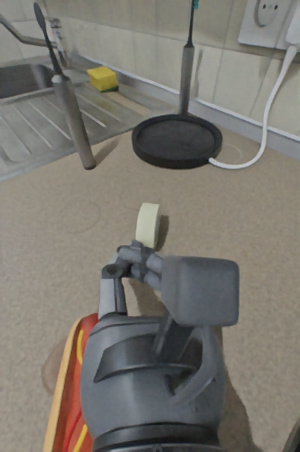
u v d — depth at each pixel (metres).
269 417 0.147
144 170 0.340
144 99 0.538
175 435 0.066
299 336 0.180
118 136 0.416
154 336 0.088
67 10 0.679
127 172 0.337
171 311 0.052
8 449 0.139
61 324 0.189
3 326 0.188
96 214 0.278
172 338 0.071
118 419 0.072
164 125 0.411
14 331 0.185
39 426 0.146
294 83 0.313
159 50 0.474
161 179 0.324
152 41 0.477
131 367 0.078
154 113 0.480
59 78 0.237
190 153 0.343
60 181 0.325
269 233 0.254
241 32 0.323
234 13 0.327
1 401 0.155
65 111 0.264
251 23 0.308
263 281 0.214
